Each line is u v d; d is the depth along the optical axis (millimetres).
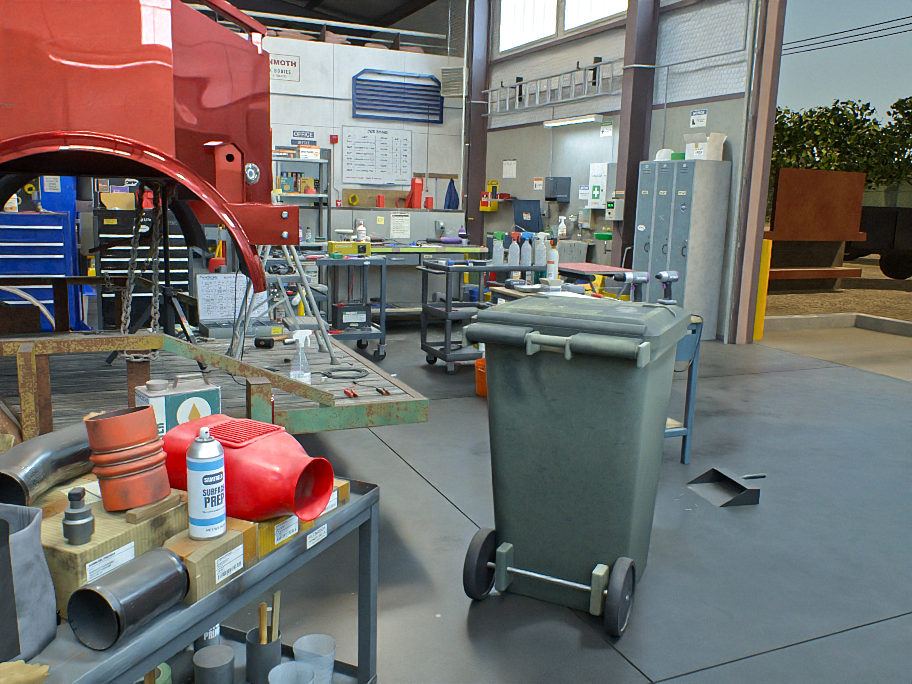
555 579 2664
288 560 1537
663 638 2568
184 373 3859
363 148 13168
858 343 8369
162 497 1441
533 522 2707
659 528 3437
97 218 6687
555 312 2505
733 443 4701
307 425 3289
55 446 1518
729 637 2587
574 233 10727
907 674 2412
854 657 2494
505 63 12476
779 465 4328
